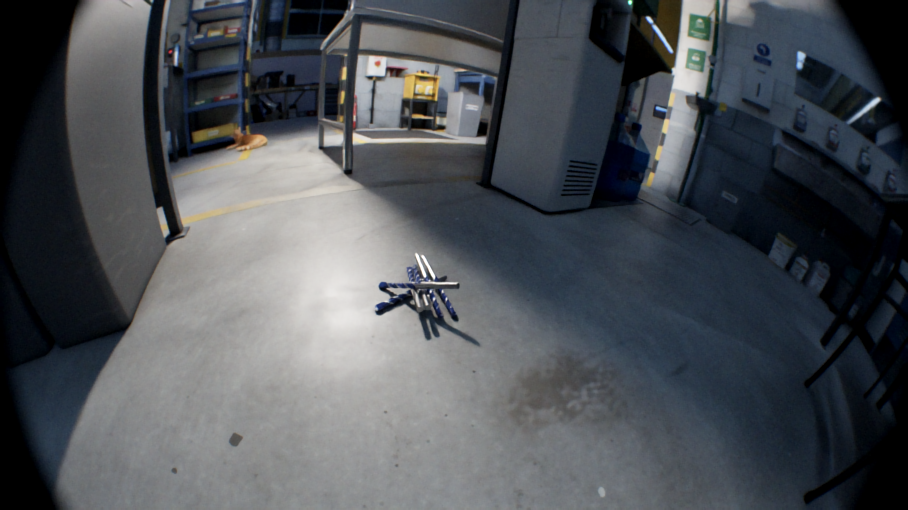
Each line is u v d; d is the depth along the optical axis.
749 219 1.561
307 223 0.673
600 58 0.661
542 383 0.357
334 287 0.472
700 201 1.953
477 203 0.947
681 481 0.215
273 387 0.285
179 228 0.534
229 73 1.694
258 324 0.365
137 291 0.310
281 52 5.925
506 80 0.911
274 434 0.235
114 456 0.103
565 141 0.789
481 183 1.169
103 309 0.209
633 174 1.375
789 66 0.691
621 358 0.408
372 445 0.256
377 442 0.260
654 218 1.284
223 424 0.221
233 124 1.816
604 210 1.172
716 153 1.676
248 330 0.350
